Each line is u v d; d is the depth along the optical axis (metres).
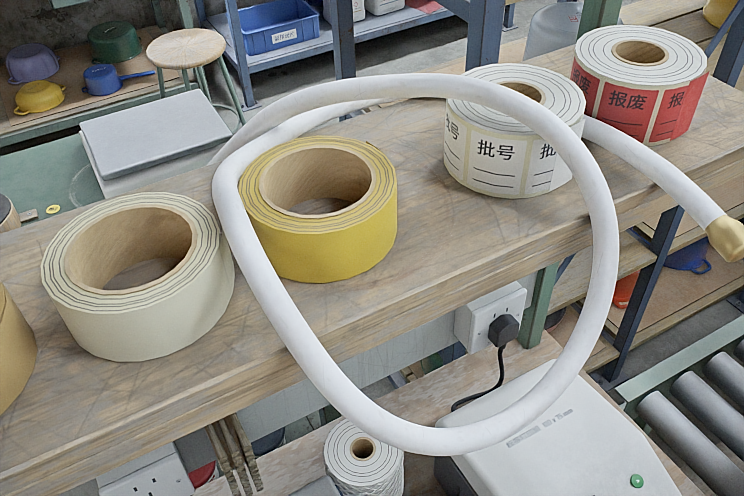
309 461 0.944
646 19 1.680
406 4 3.513
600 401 0.816
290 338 0.373
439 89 0.476
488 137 0.471
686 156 0.535
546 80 0.515
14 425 0.373
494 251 0.462
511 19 3.719
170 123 1.390
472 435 0.425
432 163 0.539
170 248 0.462
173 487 0.752
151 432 0.371
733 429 0.967
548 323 1.979
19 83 2.965
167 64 2.423
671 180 0.468
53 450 0.344
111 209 0.436
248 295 0.440
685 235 1.674
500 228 0.479
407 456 0.944
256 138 0.533
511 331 0.883
